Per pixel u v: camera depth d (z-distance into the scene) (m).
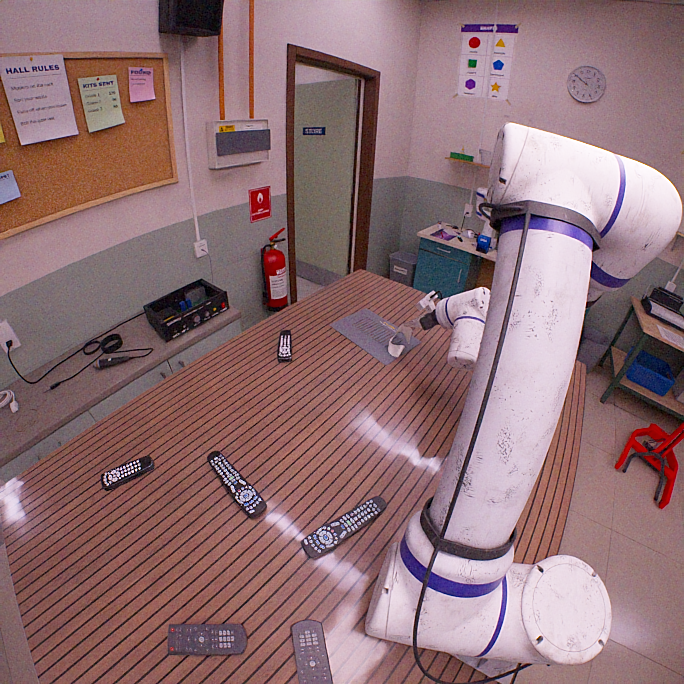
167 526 0.584
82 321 1.066
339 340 1.208
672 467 1.364
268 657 0.390
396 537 0.620
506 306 0.294
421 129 2.481
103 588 0.428
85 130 0.749
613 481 1.411
